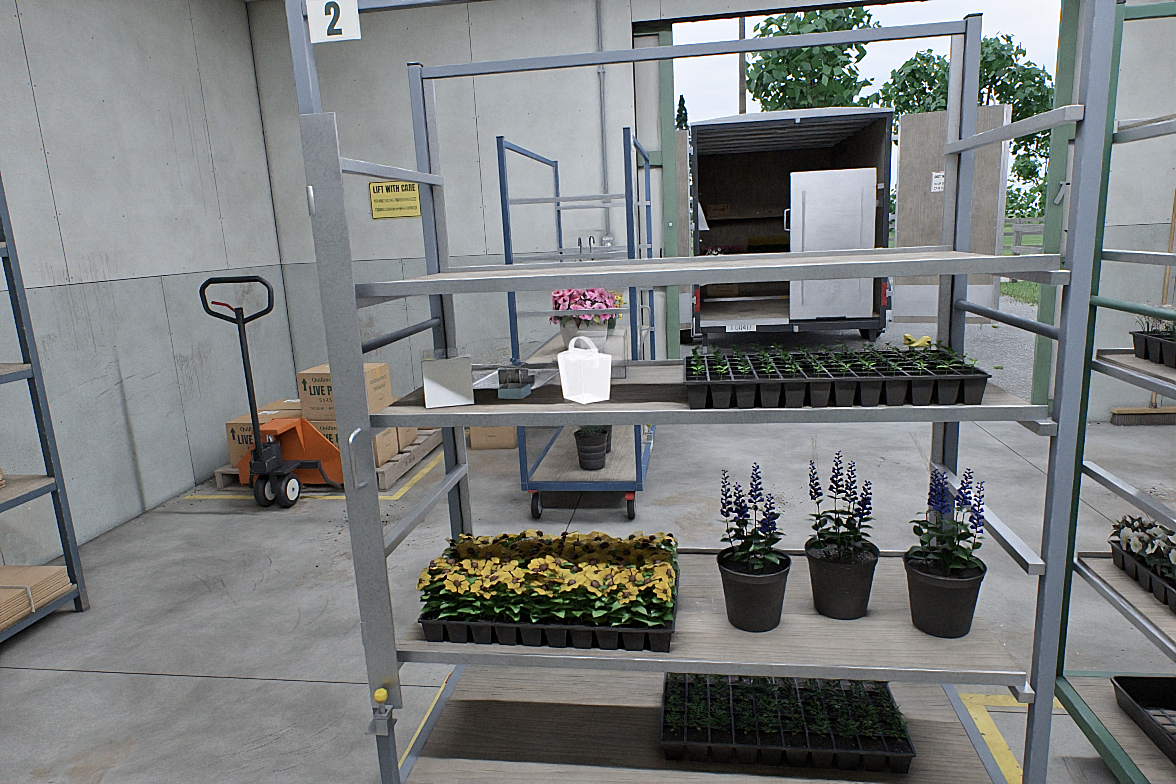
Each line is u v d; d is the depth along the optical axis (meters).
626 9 4.594
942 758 1.613
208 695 2.297
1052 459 1.250
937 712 1.762
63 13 3.492
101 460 3.665
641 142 4.941
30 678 2.439
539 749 1.704
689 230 7.154
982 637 1.488
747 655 1.467
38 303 3.332
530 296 5.064
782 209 9.945
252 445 4.103
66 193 3.490
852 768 1.590
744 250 10.128
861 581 1.546
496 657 1.494
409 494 4.014
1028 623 2.467
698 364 1.394
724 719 1.621
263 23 4.930
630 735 1.736
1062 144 4.555
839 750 1.573
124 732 2.140
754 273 1.263
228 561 3.272
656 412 1.339
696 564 1.871
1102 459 4.015
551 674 1.991
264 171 5.091
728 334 9.180
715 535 3.287
